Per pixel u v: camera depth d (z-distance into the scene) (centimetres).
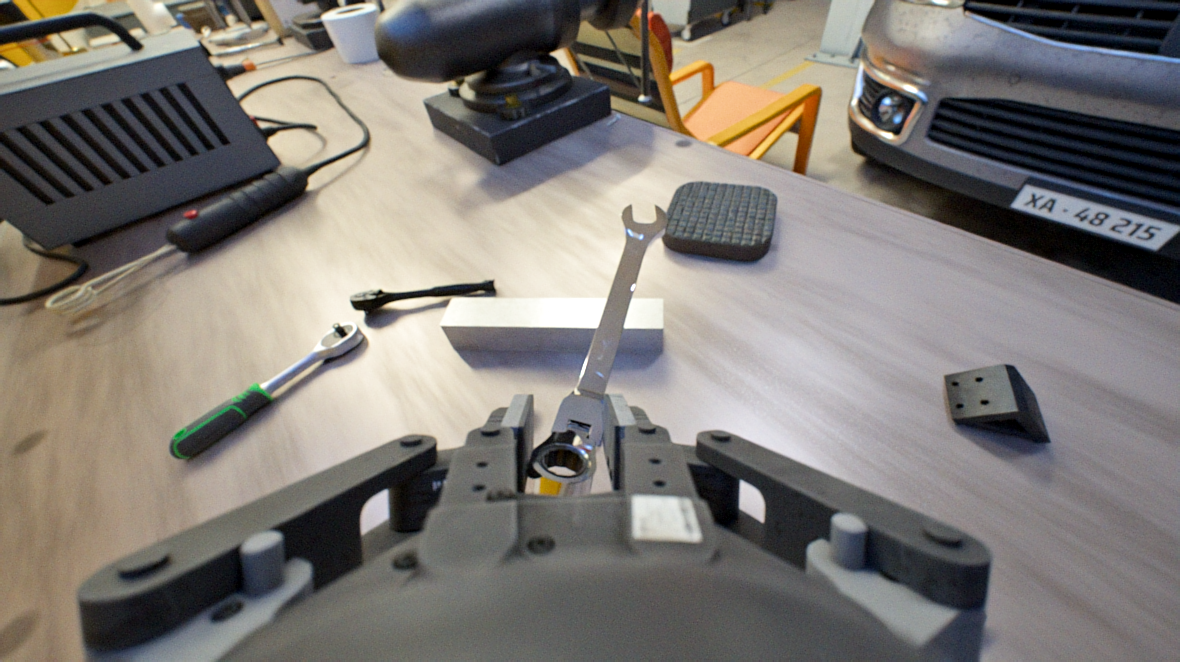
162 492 32.7
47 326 48.8
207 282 51.6
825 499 7.8
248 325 45.2
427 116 82.6
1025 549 24.5
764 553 6.4
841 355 34.9
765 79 304.6
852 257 42.8
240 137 65.4
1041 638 21.8
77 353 45.0
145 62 55.5
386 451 9.7
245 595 6.2
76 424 38.3
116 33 58.0
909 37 120.1
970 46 108.7
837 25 307.9
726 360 35.7
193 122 61.7
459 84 73.3
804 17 400.4
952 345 34.4
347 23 109.7
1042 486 26.6
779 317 38.4
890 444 29.4
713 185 50.8
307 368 39.2
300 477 32.4
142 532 30.7
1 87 51.9
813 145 232.1
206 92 60.5
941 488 27.2
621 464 11.6
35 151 53.4
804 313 38.4
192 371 41.4
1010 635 22.0
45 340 47.1
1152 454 27.2
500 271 47.1
